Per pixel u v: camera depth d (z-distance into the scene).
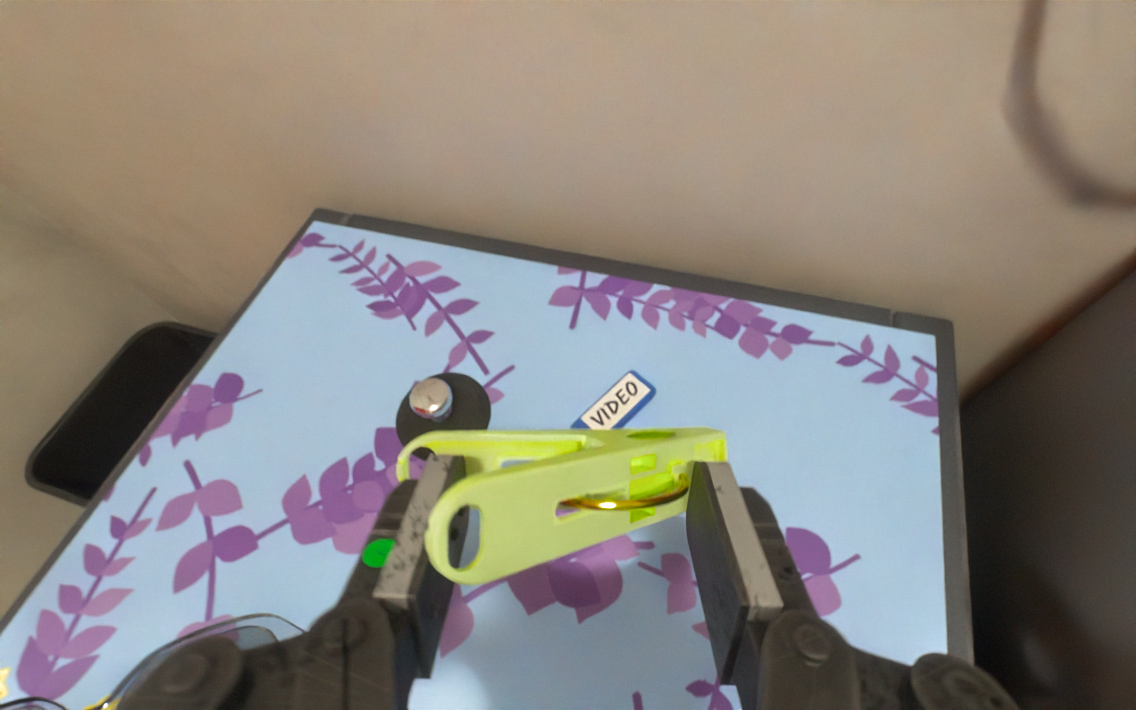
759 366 0.266
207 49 0.287
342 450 0.261
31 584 0.242
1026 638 0.246
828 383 0.258
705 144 0.245
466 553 0.230
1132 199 0.208
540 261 0.319
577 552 0.226
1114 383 0.227
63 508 0.626
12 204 0.524
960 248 0.251
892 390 0.253
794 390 0.257
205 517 0.248
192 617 0.225
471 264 0.318
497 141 0.281
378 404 0.273
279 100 0.304
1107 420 0.227
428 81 0.261
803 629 0.076
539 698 0.200
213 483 0.257
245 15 0.261
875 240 0.261
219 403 0.281
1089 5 0.163
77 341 0.603
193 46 0.288
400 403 0.266
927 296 0.282
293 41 0.266
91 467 0.620
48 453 0.577
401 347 0.290
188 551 0.241
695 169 0.258
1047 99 0.188
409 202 0.347
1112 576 0.207
